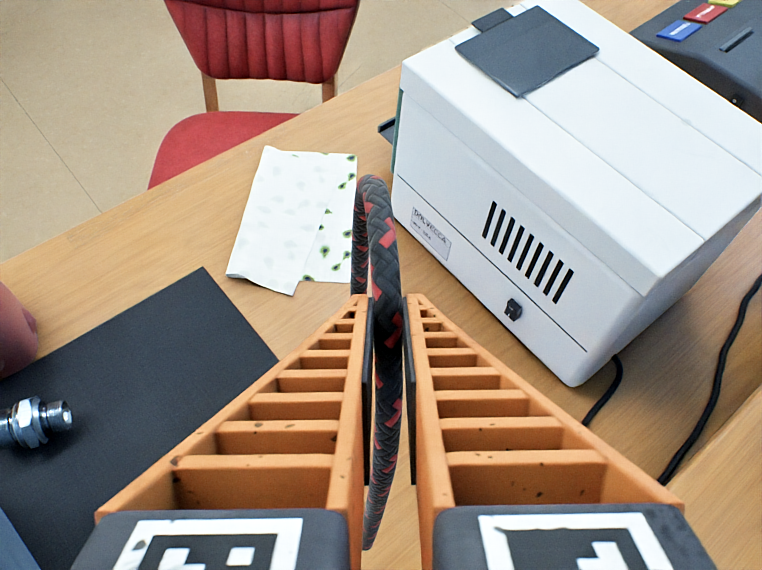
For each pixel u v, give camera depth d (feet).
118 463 1.822
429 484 0.259
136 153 6.442
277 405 0.335
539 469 0.273
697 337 2.194
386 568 1.731
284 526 0.229
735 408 2.060
